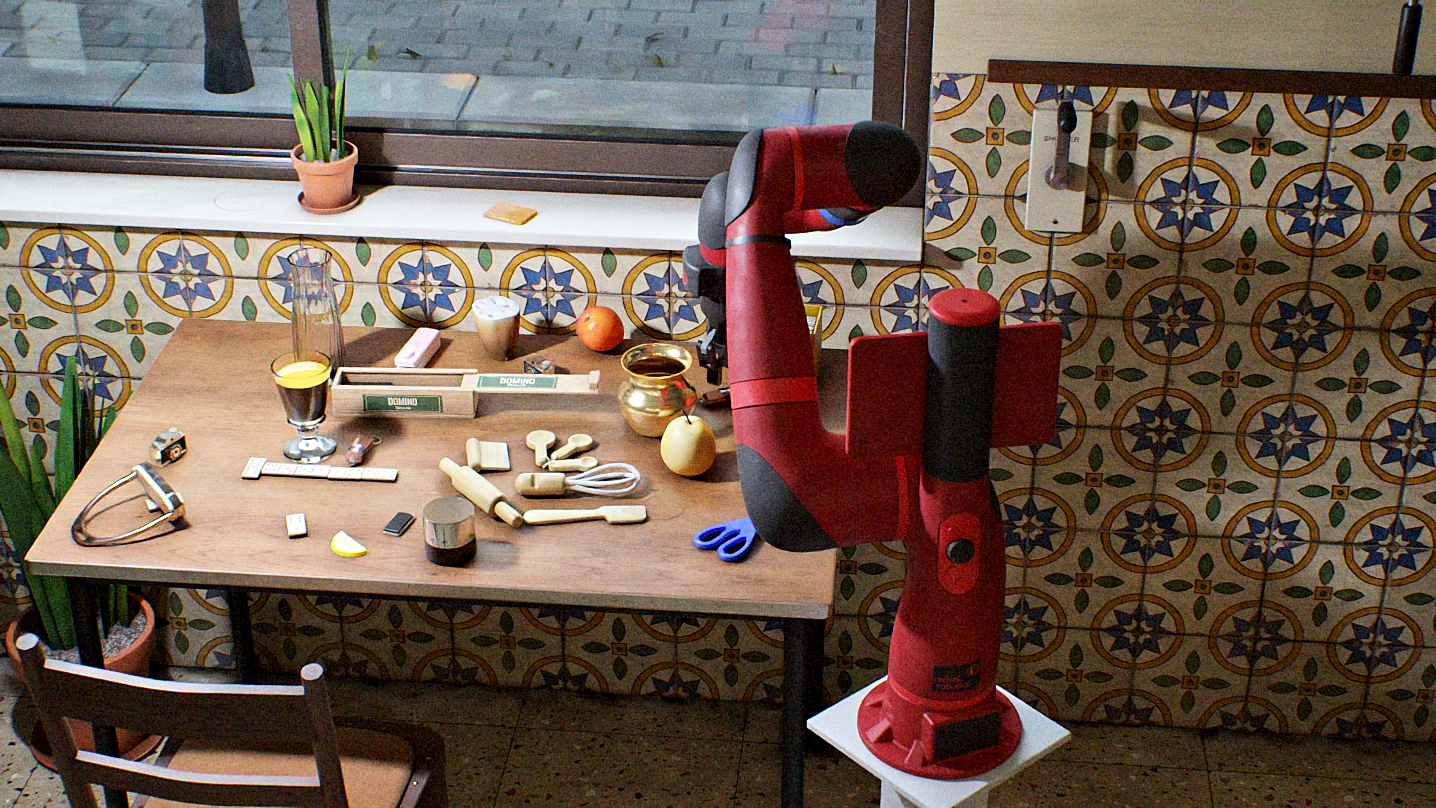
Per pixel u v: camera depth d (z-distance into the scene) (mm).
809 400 2659
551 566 2952
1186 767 3747
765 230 2654
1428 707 3770
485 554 2976
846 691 3867
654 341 3500
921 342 2534
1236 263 3391
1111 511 3634
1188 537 3645
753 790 3691
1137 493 3612
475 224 3462
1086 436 3567
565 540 3006
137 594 3906
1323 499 3585
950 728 2704
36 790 3685
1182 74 3235
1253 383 3491
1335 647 3726
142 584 3014
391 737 3085
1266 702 3796
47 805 3652
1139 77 3244
